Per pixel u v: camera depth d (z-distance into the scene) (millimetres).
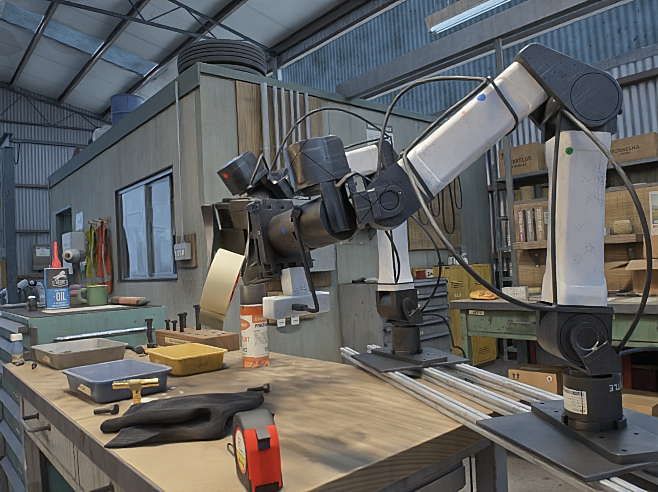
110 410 851
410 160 566
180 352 1351
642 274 2426
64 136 12648
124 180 4785
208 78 3630
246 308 1229
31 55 10413
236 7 7946
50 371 1296
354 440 678
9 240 6964
